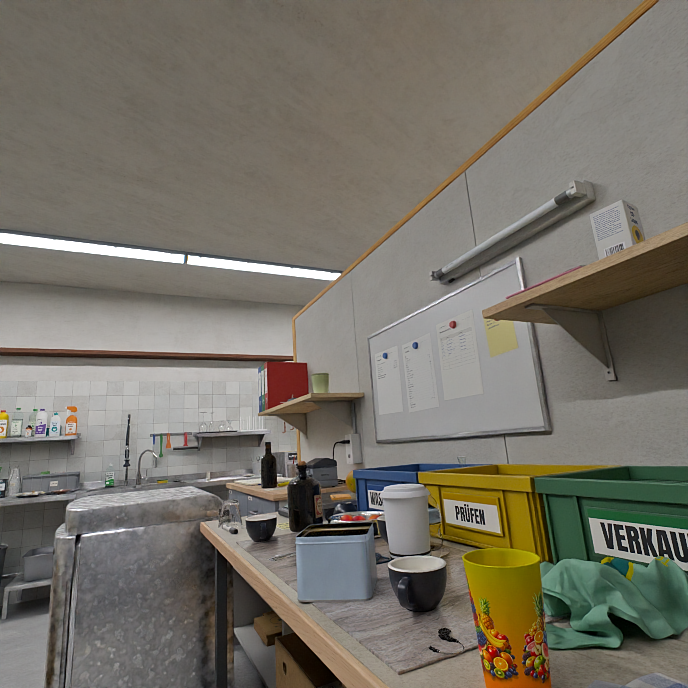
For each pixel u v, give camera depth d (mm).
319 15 1869
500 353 1397
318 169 2902
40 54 1959
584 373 1145
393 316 2021
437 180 3117
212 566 1775
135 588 1644
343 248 4087
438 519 1029
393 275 2035
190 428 4697
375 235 3875
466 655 524
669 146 980
